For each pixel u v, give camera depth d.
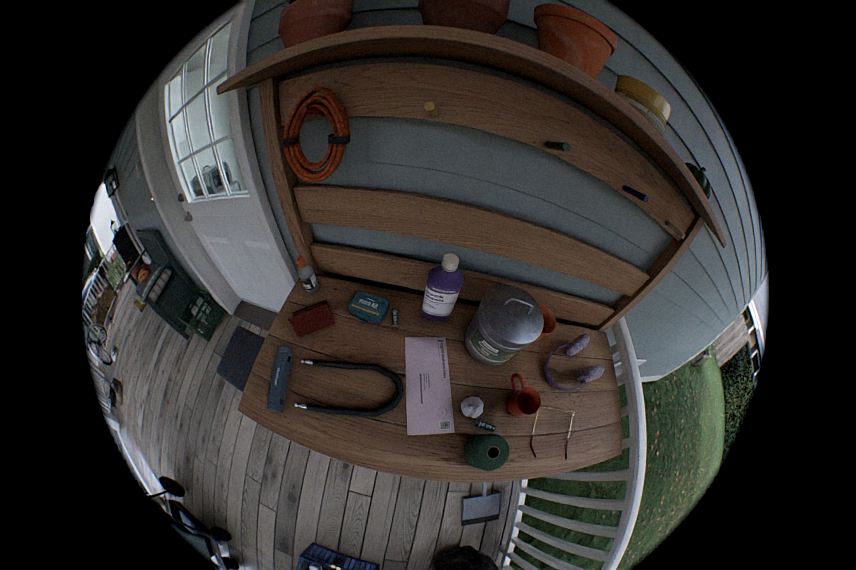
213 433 0.720
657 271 0.362
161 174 0.338
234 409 0.895
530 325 0.406
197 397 0.818
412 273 0.575
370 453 0.353
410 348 0.514
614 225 0.363
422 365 0.490
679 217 0.224
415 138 0.334
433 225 0.444
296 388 0.409
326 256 0.573
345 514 0.680
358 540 0.570
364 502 0.756
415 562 0.498
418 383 0.462
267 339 0.466
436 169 0.376
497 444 0.324
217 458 0.617
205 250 0.911
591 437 0.381
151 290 0.605
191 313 1.109
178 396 0.729
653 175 0.203
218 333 1.182
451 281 0.441
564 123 0.220
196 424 0.688
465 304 0.655
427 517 0.735
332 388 0.427
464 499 0.791
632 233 0.357
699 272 0.312
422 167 0.377
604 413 0.423
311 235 0.547
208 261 0.960
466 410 0.406
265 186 0.435
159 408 0.538
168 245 0.745
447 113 0.259
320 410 0.380
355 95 0.240
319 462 0.862
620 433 0.372
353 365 0.455
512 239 0.434
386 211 0.432
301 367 0.443
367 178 0.416
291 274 0.687
